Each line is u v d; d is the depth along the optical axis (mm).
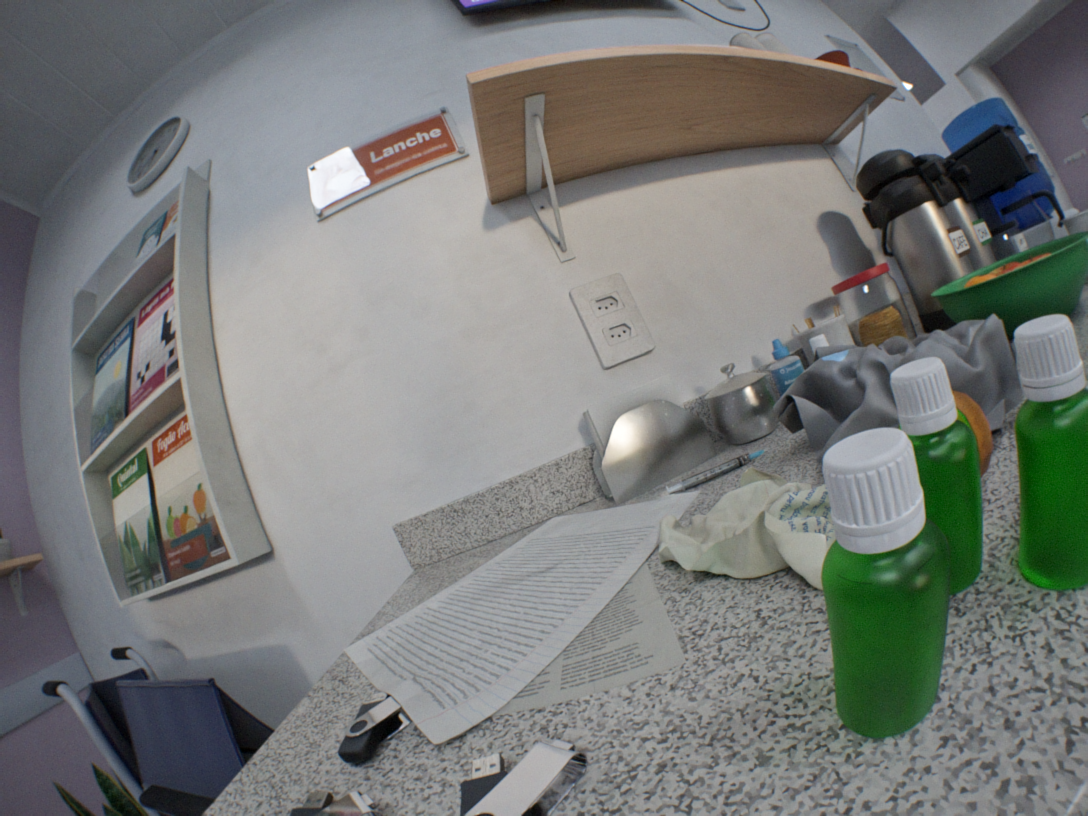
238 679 430
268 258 485
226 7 402
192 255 424
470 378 495
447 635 230
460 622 246
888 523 51
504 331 502
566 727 112
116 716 214
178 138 454
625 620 177
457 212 508
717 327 522
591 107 366
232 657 433
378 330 491
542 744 95
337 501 473
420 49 528
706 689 106
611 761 88
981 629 51
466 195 511
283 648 447
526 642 190
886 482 51
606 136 434
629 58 293
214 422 423
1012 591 50
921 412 80
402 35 529
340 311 489
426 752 112
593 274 515
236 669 431
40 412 398
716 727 86
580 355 506
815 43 624
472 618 247
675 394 440
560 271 512
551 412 499
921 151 622
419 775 97
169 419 443
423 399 490
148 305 442
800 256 543
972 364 131
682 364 515
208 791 172
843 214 560
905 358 172
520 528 470
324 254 492
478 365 497
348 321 489
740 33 372
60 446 407
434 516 464
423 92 520
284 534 462
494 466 490
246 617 445
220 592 443
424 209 506
